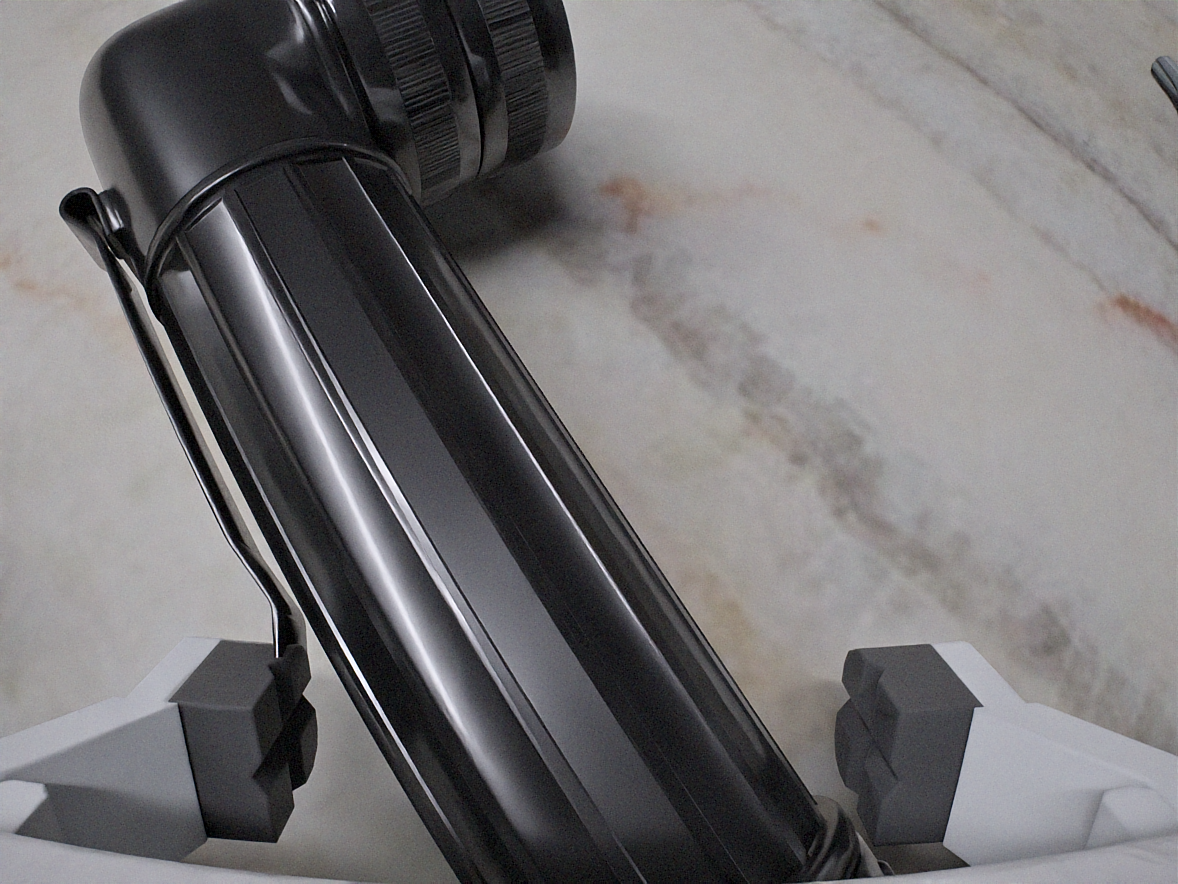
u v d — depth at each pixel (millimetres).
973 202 173
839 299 158
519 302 150
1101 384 159
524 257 153
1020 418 153
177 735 75
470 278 151
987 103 186
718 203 163
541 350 147
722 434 145
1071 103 191
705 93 174
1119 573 144
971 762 76
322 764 117
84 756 65
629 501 138
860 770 88
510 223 156
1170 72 195
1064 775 66
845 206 167
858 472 145
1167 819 53
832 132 175
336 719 120
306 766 90
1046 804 68
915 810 78
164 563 125
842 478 144
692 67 177
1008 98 188
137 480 130
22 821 53
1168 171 188
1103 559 144
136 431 133
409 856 114
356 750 119
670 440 143
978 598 139
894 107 180
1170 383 162
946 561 141
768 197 165
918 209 170
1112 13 211
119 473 130
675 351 150
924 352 156
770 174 168
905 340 157
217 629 123
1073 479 150
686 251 158
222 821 78
